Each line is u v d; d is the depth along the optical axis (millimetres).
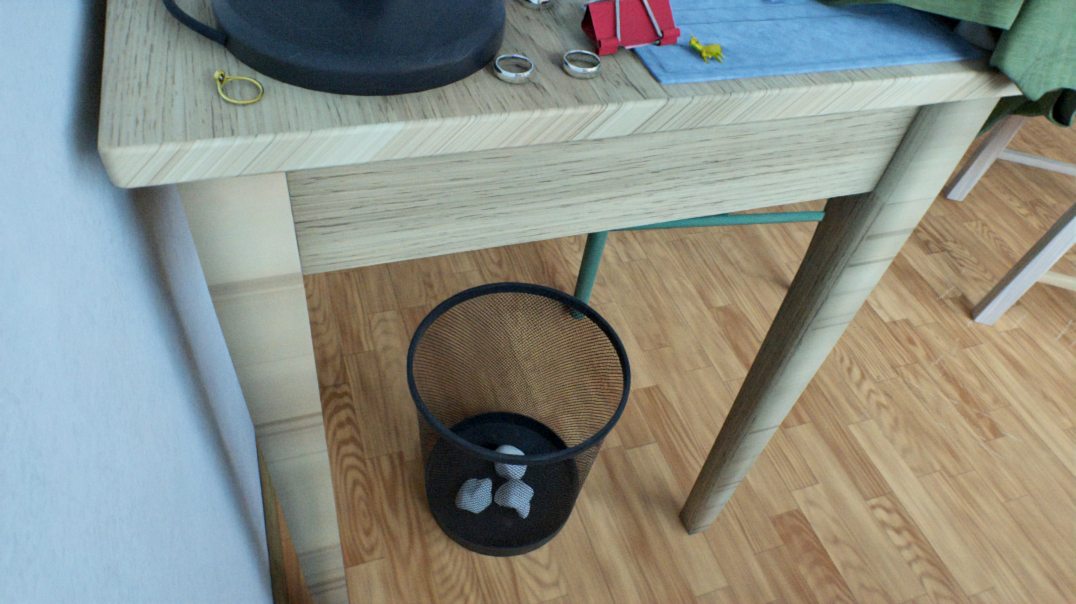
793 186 563
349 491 1034
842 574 1042
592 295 1352
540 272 1375
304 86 370
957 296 1475
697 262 1448
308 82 368
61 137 334
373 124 358
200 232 396
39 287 271
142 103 347
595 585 987
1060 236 1259
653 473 1114
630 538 1039
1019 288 1351
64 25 374
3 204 250
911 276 1499
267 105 358
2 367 226
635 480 1102
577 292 1264
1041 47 463
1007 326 1434
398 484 1051
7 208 253
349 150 361
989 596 1047
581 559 1009
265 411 525
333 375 1163
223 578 558
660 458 1134
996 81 489
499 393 1089
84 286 328
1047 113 550
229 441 736
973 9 455
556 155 461
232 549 629
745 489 1115
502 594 964
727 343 1313
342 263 467
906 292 1464
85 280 331
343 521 1004
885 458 1186
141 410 393
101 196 389
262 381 500
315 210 430
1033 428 1267
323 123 354
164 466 424
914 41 491
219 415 696
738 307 1377
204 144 334
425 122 366
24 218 268
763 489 1119
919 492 1150
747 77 435
